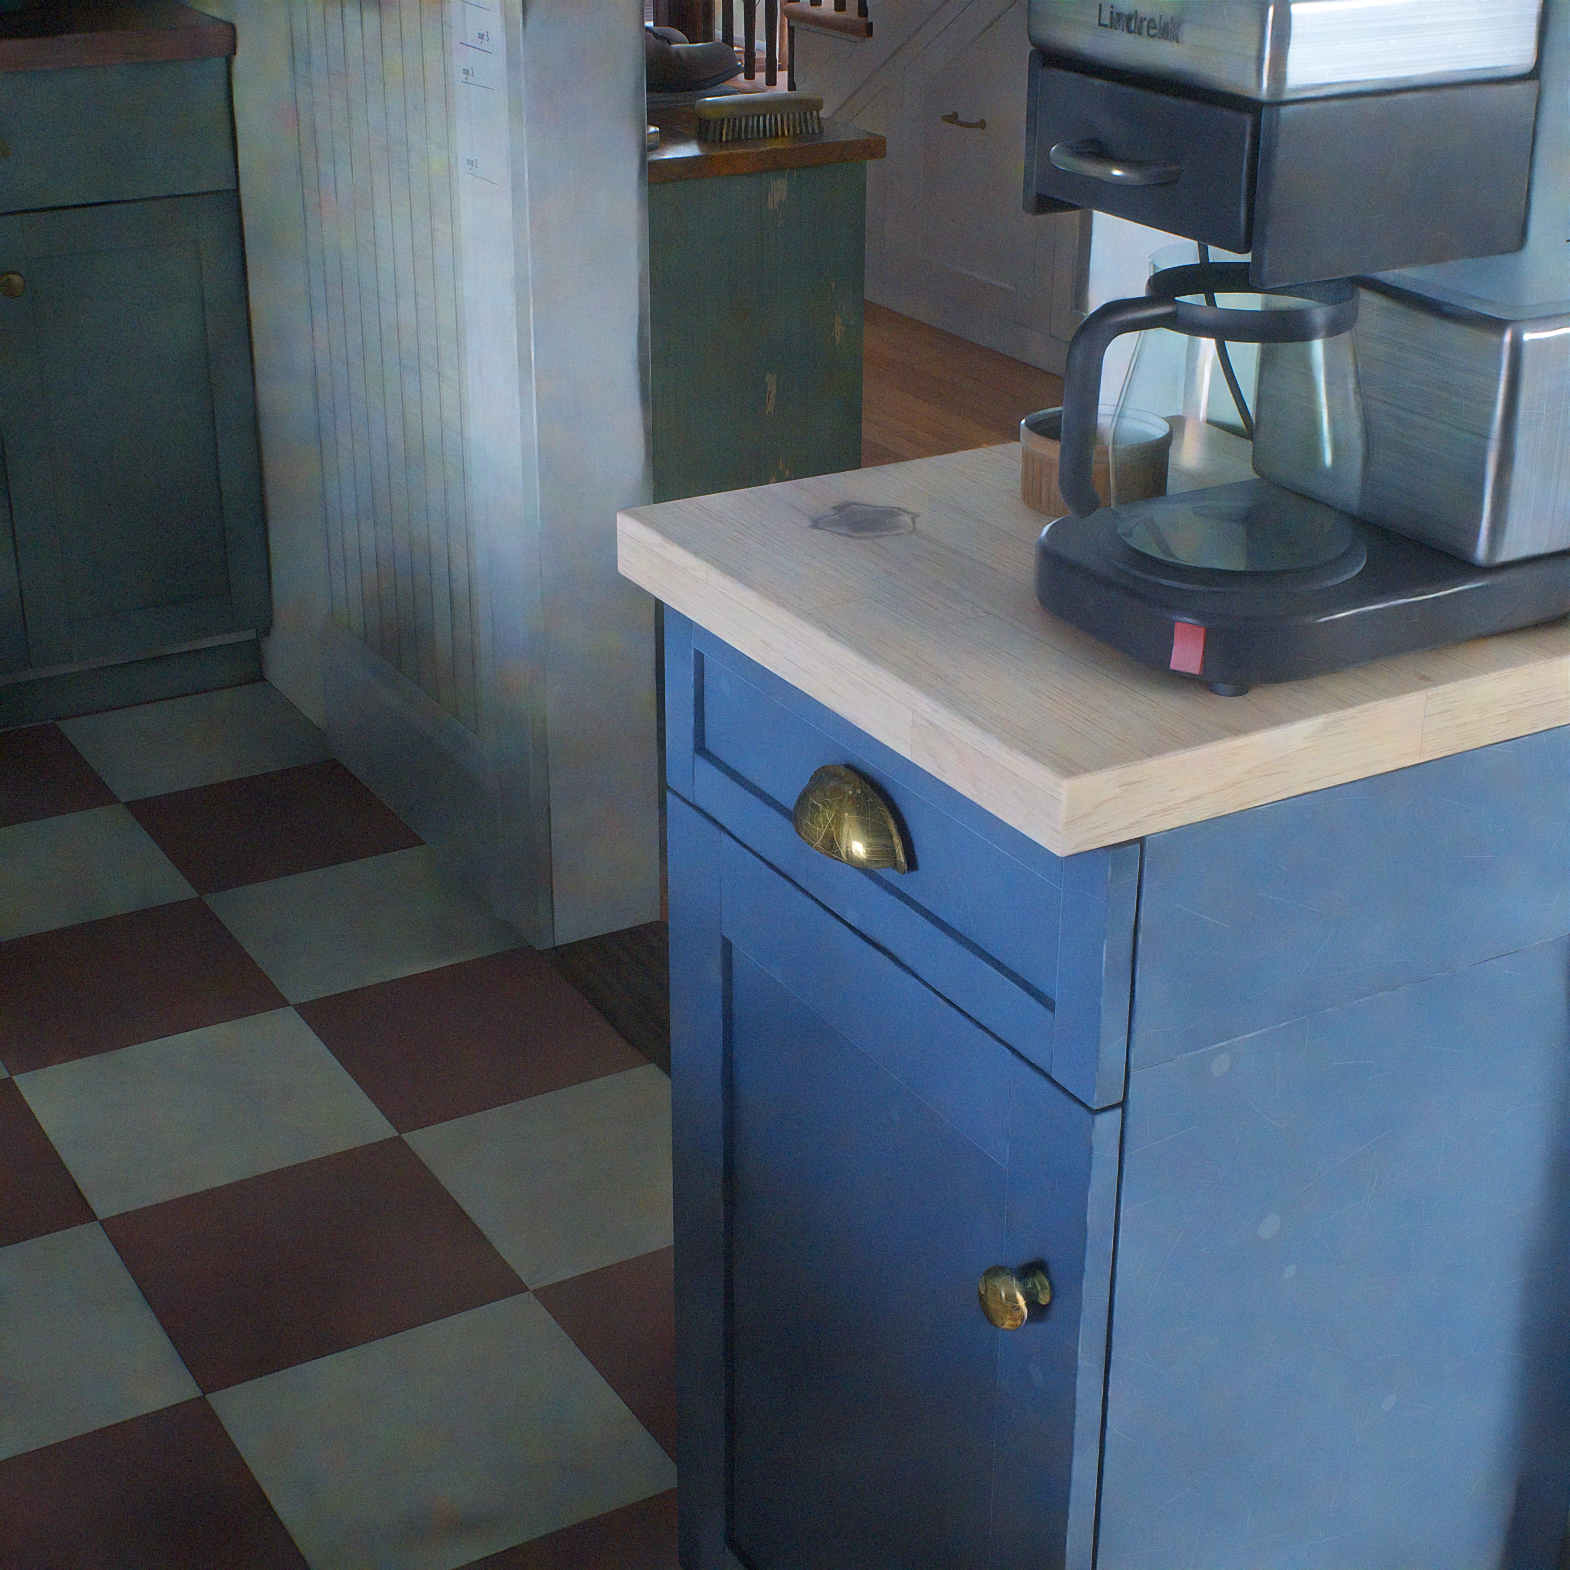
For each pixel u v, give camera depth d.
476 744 3.006
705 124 2.933
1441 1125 1.408
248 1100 2.647
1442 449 1.313
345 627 3.337
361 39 2.887
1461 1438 1.525
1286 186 1.150
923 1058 1.404
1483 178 1.208
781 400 3.041
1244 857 1.254
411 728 3.162
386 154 2.891
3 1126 2.599
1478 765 1.317
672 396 2.965
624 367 2.726
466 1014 2.812
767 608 1.390
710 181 2.890
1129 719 1.242
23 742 3.483
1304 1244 1.385
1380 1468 1.494
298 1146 2.568
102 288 3.313
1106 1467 1.368
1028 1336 1.367
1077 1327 1.322
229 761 3.429
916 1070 1.414
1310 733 1.246
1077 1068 1.272
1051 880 1.258
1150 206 1.217
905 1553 1.565
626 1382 2.228
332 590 3.355
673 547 1.474
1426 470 1.326
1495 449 1.284
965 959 1.344
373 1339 2.282
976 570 1.435
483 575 2.845
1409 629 1.292
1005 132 5.201
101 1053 2.733
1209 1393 1.389
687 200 2.884
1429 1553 1.551
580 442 2.731
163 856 3.165
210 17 3.278
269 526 3.540
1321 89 1.141
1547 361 1.273
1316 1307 1.410
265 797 3.325
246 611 3.566
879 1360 1.542
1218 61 1.151
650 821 2.961
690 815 1.596
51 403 3.333
